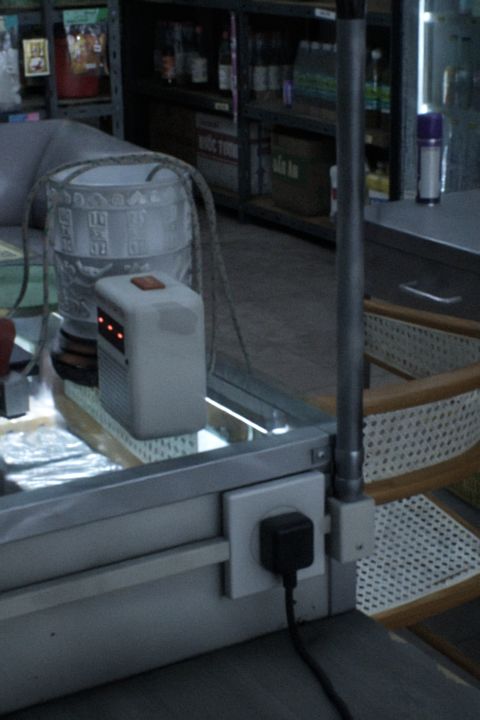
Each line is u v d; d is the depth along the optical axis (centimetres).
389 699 103.0
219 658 109.1
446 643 232.7
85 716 101.6
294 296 499.4
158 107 673.9
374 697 103.3
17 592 99.4
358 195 103.7
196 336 106.3
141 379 105.6
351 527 110.7
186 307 105.3
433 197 265.0
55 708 102.7
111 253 115.1
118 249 114.9
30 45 465.3
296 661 108.4
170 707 102.5
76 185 114.1
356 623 113.9
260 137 611.6
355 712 101.5
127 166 124.2
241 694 104.1
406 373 224.4
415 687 104.5
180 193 116.5
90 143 374.6
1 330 111.4
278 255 556.9
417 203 266.4
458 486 273.2
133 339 104.6
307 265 541.0
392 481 187.7
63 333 123.2
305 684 105.2
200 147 645.6
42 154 393.2
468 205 265.9
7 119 482.2
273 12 563.1
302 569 111.1
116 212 114.0
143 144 699.9
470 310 236.6
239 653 109.7
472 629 271.0
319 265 540.6
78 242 115.7
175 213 116.4
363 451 110.1
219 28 674.2
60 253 117.9
